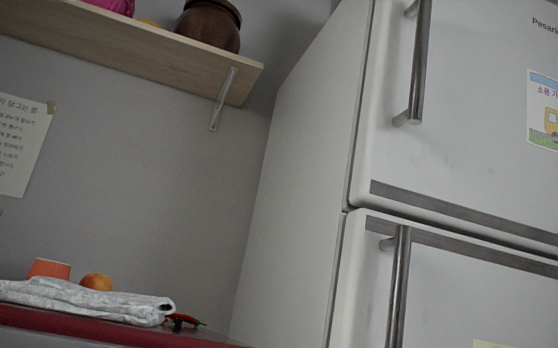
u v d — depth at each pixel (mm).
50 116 1261
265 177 1290
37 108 1257
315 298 714
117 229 1246
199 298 1269
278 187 1119
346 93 826
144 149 1324
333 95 896
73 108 1289
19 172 1203
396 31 755
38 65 1288
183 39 1154
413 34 765
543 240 741
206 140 1391
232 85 1318
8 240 1156
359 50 820
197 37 1222
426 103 737
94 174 1263
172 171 1334
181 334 579
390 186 673
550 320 707
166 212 1299
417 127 719
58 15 1138
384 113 705
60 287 576
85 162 1263
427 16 702
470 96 771
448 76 766
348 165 737
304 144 1000
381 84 718
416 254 660
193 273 1281
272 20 1577
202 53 1184
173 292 1251
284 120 1250
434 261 667
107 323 537
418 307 640
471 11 823
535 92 823
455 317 655
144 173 1307
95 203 1245
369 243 640
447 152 725
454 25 801
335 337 616
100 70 1341
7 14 1176
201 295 1273
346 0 982
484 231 713
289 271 870
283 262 921
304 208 883
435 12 794
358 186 673
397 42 749
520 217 740
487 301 679
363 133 707
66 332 513
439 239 677
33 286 564
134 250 1246
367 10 836
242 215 1368
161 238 1277
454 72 773
